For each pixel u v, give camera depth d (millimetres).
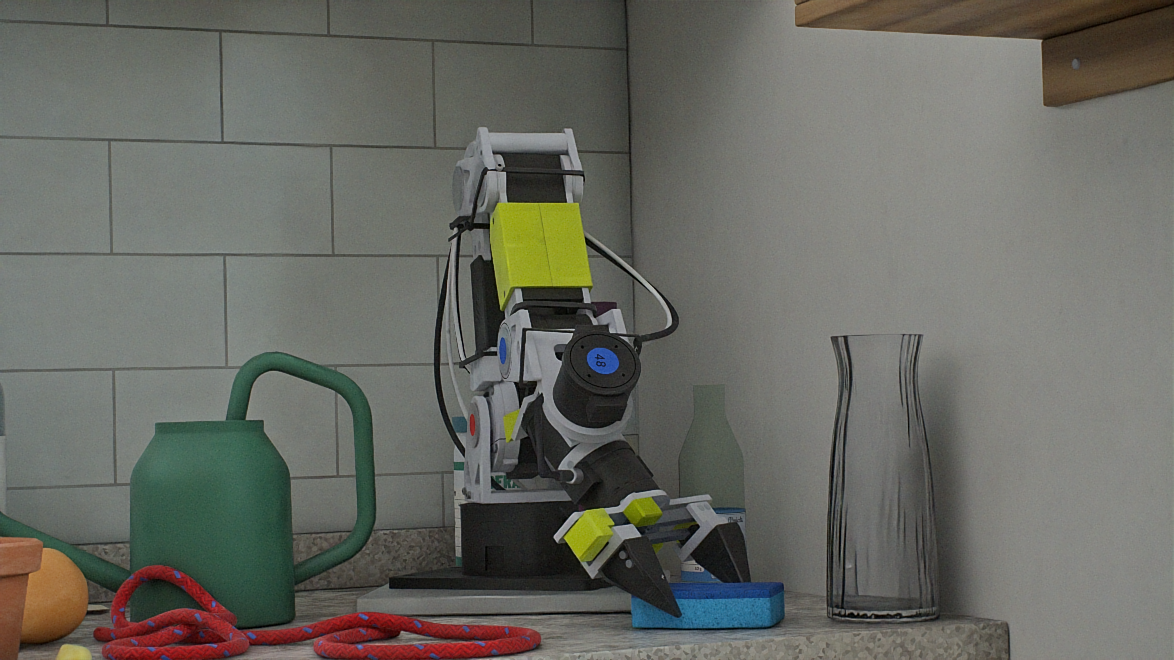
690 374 1999
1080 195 1458
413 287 2018
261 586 1624
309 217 1982
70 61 1902
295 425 1968
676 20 2020
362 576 1973
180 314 1931
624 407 1556
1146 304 1396
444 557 2004
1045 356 1496
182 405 1928
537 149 1754
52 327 1886
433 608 1679
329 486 1978
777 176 1844
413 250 2020
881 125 1690
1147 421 1396
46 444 1880
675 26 2022
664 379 2050
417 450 2013
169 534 1612
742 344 1905
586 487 1586
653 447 2073
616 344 1581
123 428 1907
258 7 1971
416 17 2031
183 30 1943
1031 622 1514
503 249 1701
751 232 1888
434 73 2035
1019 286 1523
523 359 1619
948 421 1607
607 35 2108
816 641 1476
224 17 1958
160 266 1926
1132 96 1407
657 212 2061
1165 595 1381
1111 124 1427
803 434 1807
